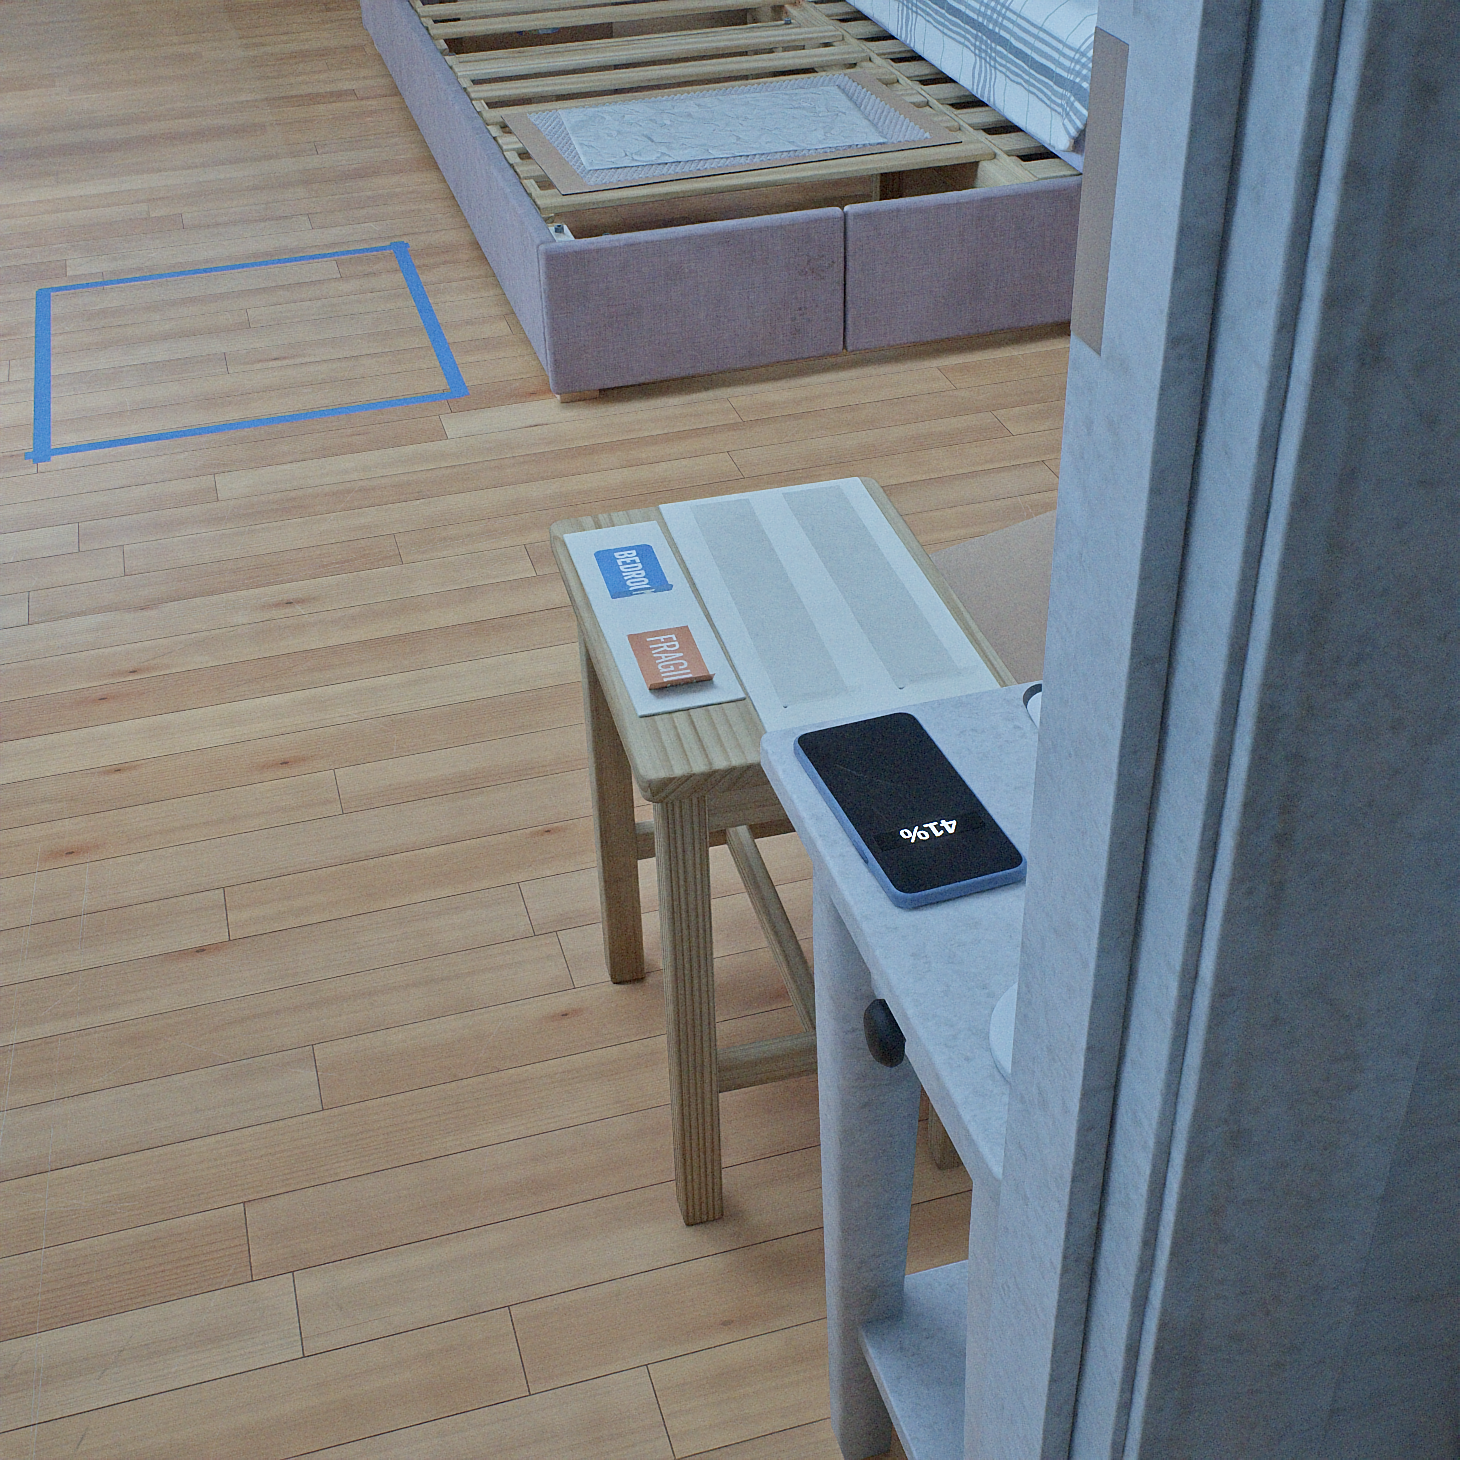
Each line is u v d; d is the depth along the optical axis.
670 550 1.454
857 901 0.913
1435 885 0.512
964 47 2.979
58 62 4.244
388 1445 1.339
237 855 1.892
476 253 3.224
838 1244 1.196
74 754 2.042
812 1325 1.414
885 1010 0.933
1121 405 0.474
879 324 2.759
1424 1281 0.653
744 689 1.301
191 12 4.572
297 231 3.331
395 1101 1.612
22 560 2.393
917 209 2.677
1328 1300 0.609
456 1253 1.477
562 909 1.812
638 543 1.465
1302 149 0.399
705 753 1.240
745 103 3.035
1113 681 0.508
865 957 0.901
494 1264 1.468
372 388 2.788
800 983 1.487
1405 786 0.489
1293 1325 0.612
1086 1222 0.624
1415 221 0.403
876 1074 1.098
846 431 2.635
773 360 2.742
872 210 2.659
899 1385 1.194
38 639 2.237
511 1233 1.492
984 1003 0.853
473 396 2.757
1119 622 0.498
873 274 2.712
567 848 1.889
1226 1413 0.640
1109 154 0.480
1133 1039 0.570
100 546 2.417
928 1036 0.837
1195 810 0.502
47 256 3.261
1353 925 0.517
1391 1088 0.557
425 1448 1.337
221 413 2.731
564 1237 1.488
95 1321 1.433
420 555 2.379
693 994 1.357
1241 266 0.430
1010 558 1.595
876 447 2.593
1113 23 0.467
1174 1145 0.567
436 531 2.428
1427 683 0.471
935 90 3.096
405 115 3.864
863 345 2.770
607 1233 1.490
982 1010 0.850
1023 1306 0.679
